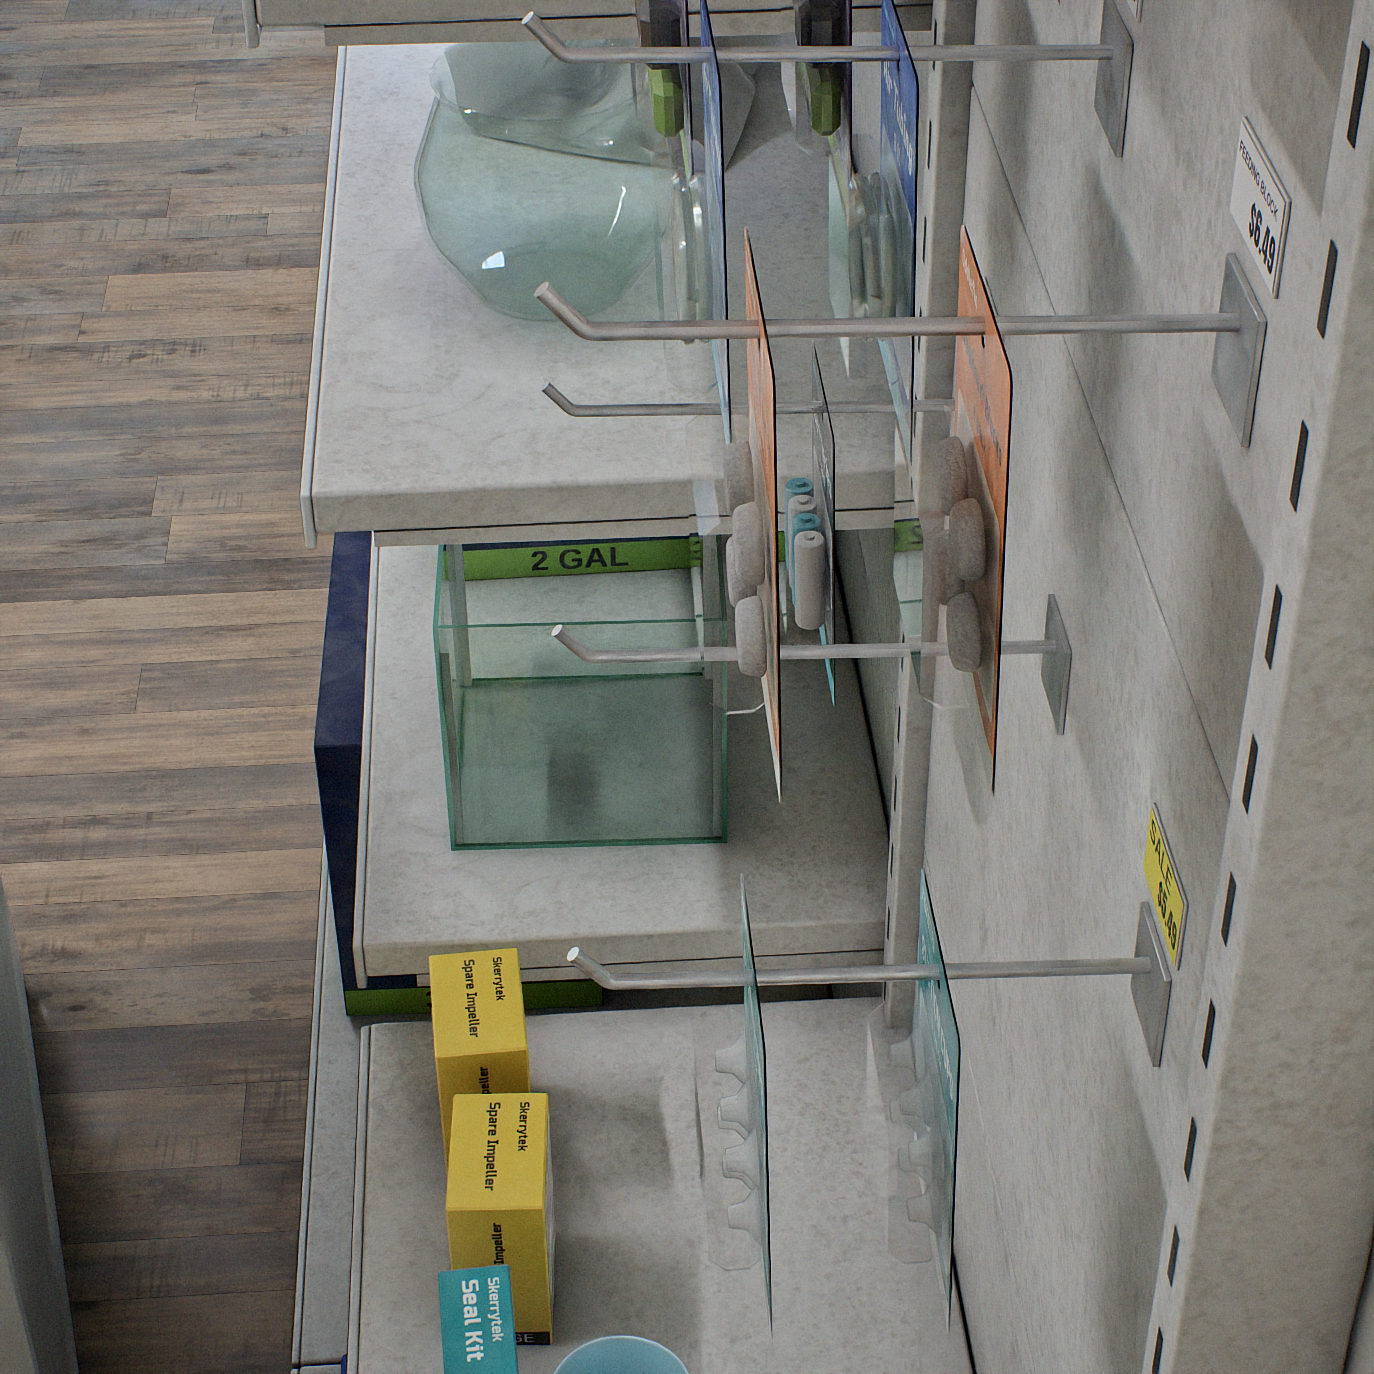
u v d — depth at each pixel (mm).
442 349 1476
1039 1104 1162
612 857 1619
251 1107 2163
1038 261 1070
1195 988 861
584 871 1609
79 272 3276
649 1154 1508
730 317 1502
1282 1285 833
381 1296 1428
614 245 1571
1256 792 716
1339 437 638
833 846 1626
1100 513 973
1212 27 781
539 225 1591
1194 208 813
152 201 3425
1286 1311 841
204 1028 2235
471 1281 1284
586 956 895
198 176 3480
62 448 2957
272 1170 2109
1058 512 1053
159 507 2861
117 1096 2174
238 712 2576
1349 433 637
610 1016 1595
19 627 2690
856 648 1054
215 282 3254
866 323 750
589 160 1659
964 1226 1408
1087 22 955
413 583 1850
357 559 2065
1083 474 1001
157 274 3271
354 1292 1432
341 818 1924
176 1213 2074
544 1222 1342
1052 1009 1119
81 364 3101
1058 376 1040
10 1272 1419
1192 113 810
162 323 3175
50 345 3136
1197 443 823
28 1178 1764
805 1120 1527
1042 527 1089
